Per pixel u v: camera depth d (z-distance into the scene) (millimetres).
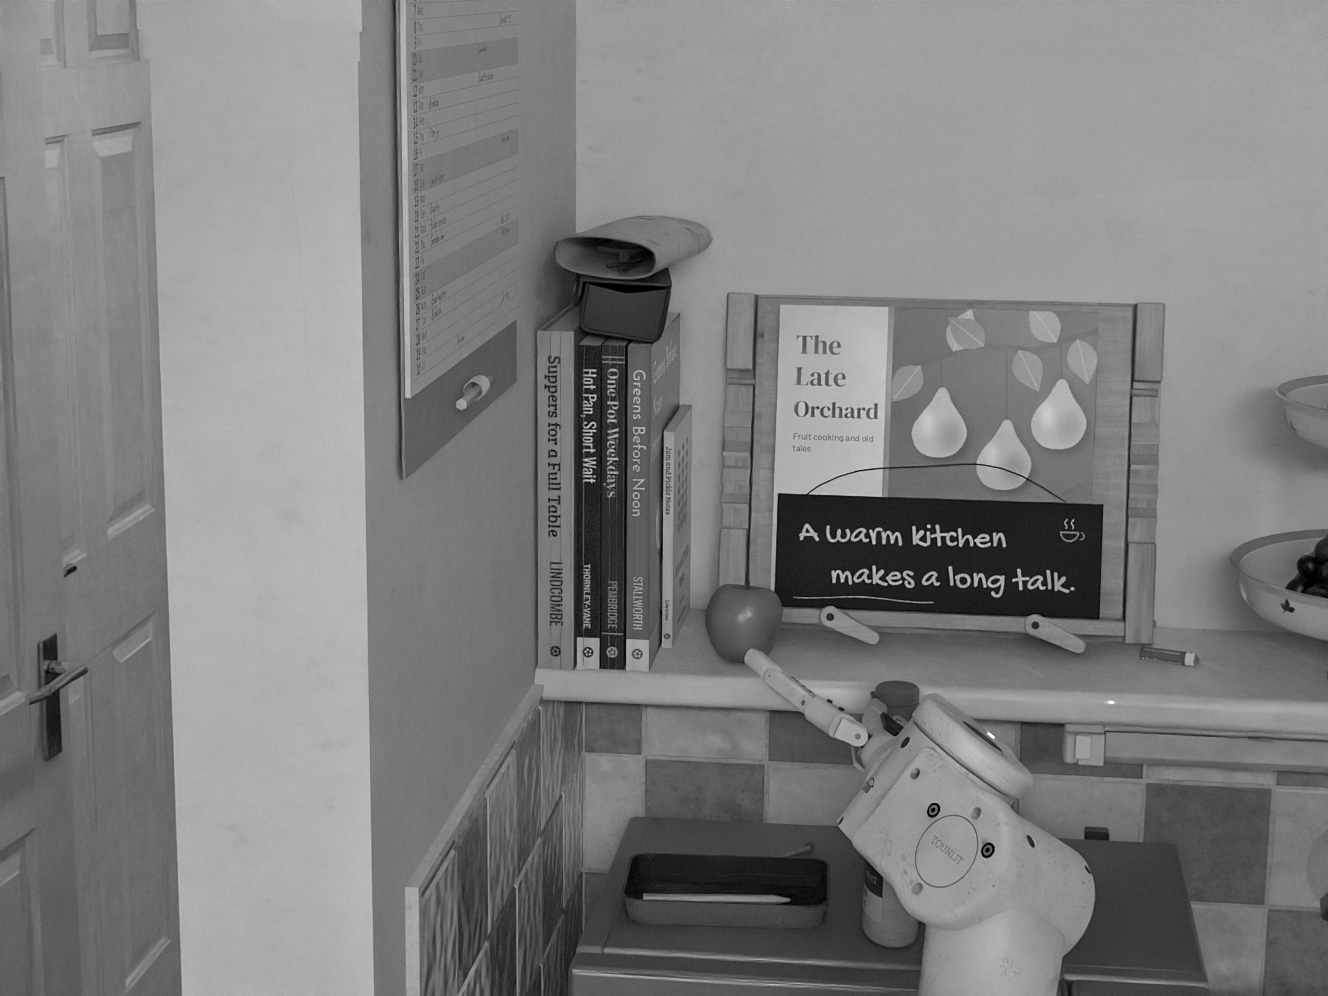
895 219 1934
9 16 2855
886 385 1909
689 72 1931
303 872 1354
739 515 1959
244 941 1367
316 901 1357
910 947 1761
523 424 1764
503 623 1713
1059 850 1407
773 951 1751
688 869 1883
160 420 4050
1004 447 1899
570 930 2020
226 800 1351
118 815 3912
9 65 2862
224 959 1371
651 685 1830
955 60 1903
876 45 1908
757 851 1950
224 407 1304
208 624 1331
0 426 2905
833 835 1988
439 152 1416
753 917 1787
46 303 2985
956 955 1370
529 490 1798
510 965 1748
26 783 3002
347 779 1339
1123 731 1855
